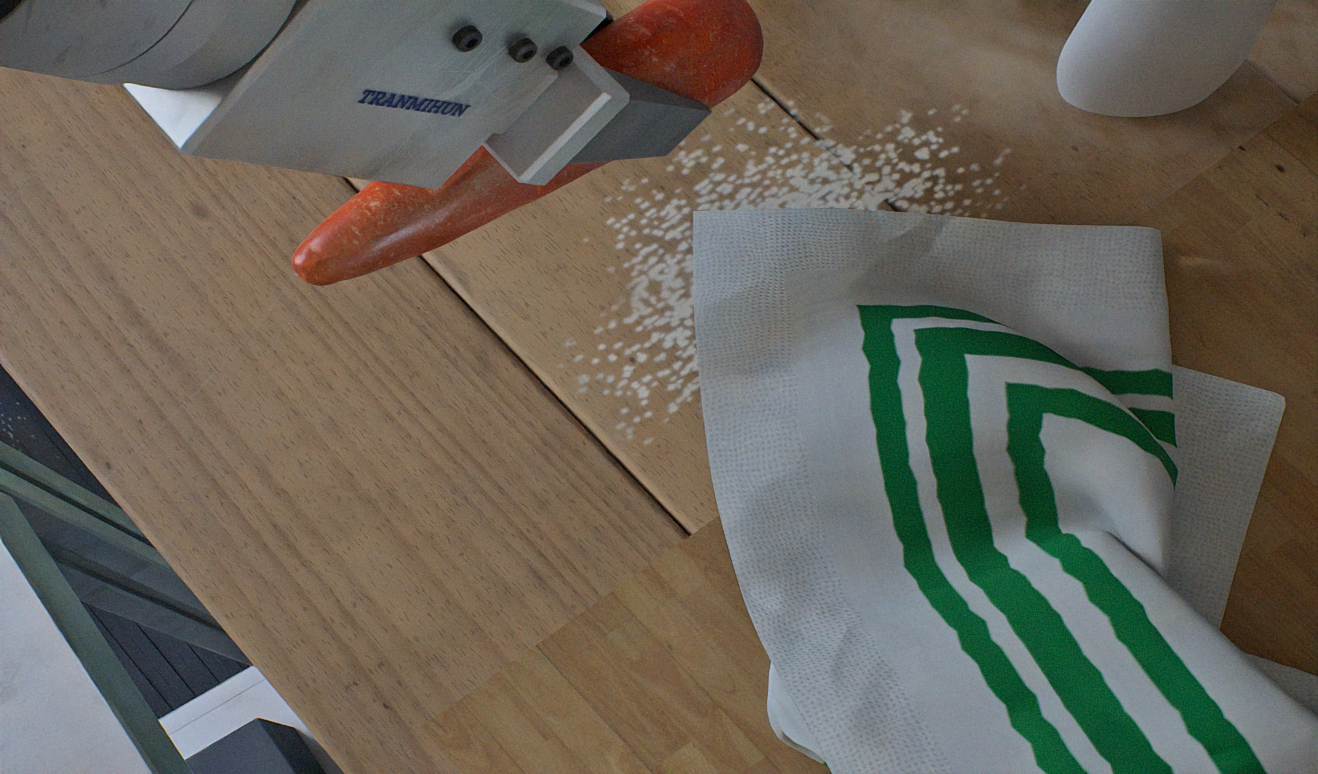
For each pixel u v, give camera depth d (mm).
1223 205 518
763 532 479
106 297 524
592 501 495
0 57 267
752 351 487
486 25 338
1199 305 507
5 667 563
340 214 443
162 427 508
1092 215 520
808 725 441
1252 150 524
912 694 441
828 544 479
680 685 474
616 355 511
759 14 549
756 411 479
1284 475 488
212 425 508
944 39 544
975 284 510
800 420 475
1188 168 525
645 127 432
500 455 501
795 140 533
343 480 500
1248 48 498
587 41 468
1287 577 478
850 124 534
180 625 918
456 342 514
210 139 312
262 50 301
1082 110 533
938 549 480
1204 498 486
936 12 547
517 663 478
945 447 470
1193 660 426
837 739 437
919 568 479
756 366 484
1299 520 484
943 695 439
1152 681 427
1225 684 417
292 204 532
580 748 470
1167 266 512
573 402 506
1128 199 522
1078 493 477
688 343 511
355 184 535
